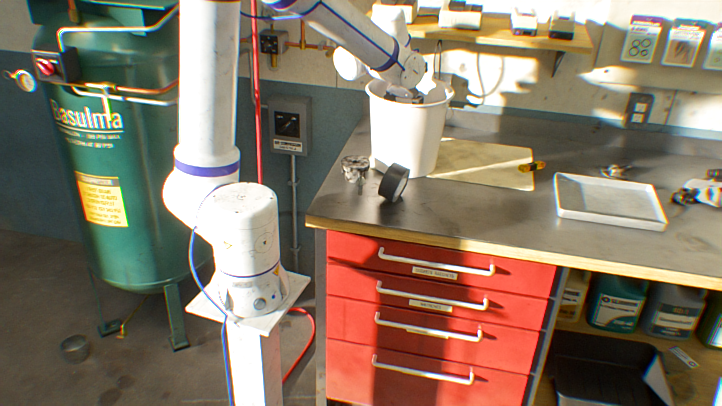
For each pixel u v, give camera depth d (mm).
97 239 2155
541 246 1593
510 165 1996
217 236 1347
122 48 1809
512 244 1596
